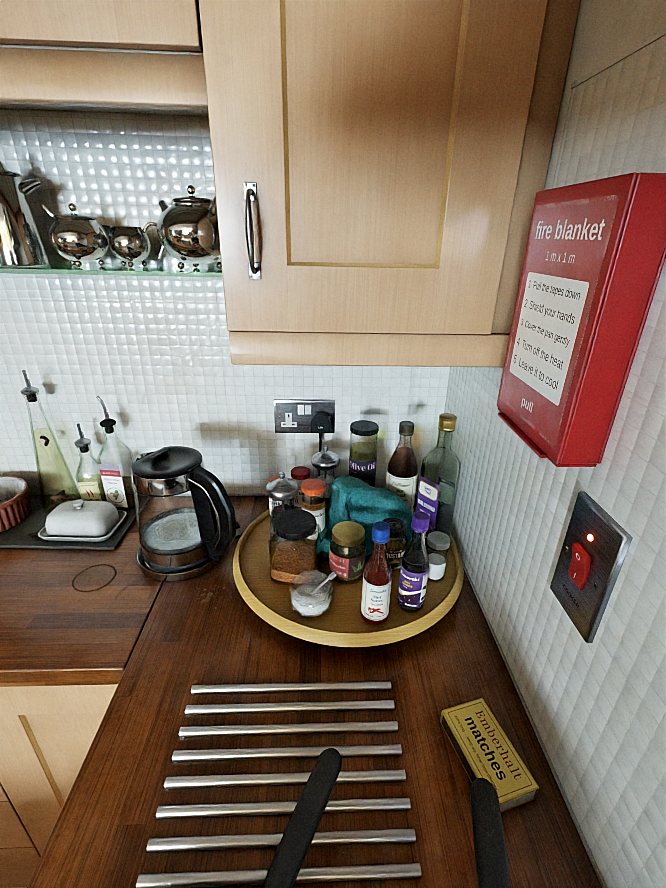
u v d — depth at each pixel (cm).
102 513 96.5
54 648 72.2
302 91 53.5
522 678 66.0
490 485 78.4
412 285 63.0
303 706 63.3
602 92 47.6
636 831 42.3
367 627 72.7
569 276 44.9
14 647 72.3
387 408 106.7
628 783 43.4
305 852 42.1
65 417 104.5
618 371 43.1
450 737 59.8
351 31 51.2
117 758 57.4
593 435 46.0
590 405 44.5
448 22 51.2
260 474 113.2
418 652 73.0
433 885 46.8
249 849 49.2
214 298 94.2
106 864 47.8
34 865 97.8
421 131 55.7
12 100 54.2
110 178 84.0
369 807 52.4
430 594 79.7
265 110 53.5
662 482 39.2
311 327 65.0
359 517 90.9
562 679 55.2
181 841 49.0
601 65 47.6
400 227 60.3
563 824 51.9
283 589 80.0
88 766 56.5
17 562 90.6
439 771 56.8
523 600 65.7
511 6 50.2
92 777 55.4
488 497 79.3
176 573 86.3
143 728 60.9
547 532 58.8
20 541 95.3
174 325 96.3
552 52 53.8
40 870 47.2
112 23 49.6
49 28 49.6
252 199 57.4
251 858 48.5
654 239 38.0
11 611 79.0
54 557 92.2
